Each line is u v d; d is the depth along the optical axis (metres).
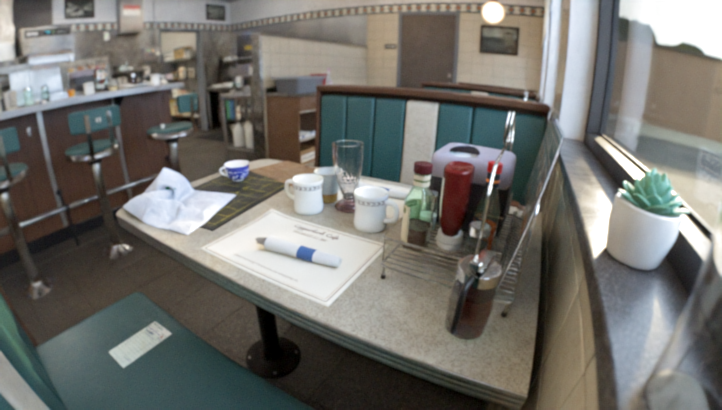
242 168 1.108
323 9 5.147
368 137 1.606
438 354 0.443
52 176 1.933
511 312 0.519
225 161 4.197
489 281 0.416
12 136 1.197
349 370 1.263
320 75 3.771
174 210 0.858
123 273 1.811
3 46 2.594
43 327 1.279
